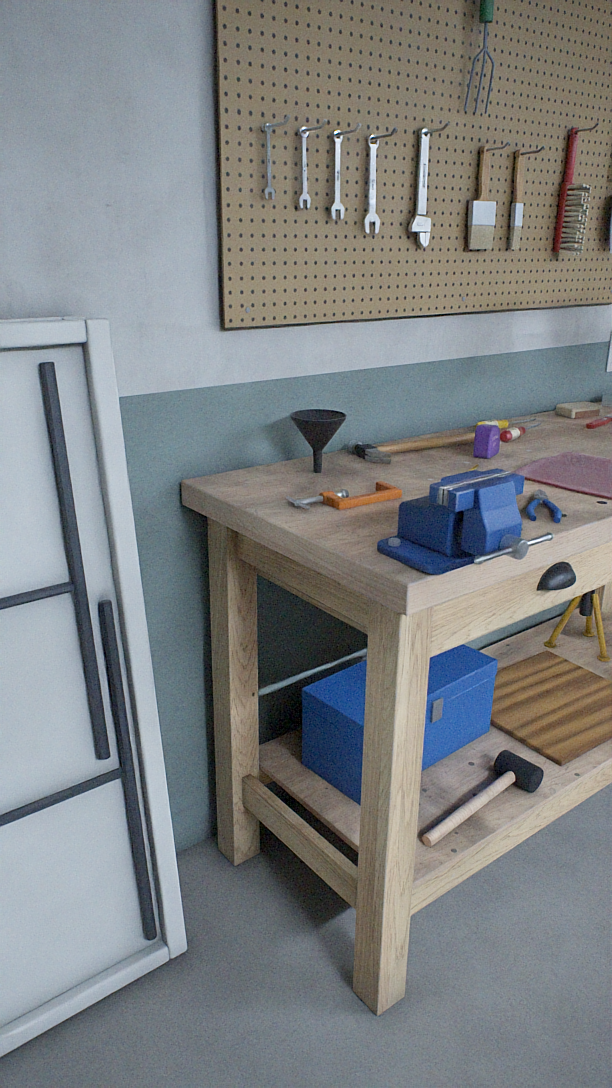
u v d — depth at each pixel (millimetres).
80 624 1351
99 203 1324
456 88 1681
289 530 1304
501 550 1087
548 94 1851
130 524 1363
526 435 1945
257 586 1770
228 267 1473
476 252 1854
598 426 2035
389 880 1365
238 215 1456
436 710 1702
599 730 1872
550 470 1640
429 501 1121
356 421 1811
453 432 1966
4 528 1265
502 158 1819
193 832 1865
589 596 2220
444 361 1929
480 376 2025
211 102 1391
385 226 1670
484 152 1756
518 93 1792
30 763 1356
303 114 1478
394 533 1292
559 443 1873
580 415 2136
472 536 1117
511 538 1104
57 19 1208
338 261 1621
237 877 1784
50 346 1262
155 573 1597
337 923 1668
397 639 1201
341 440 1799
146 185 1363
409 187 1679
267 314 1554
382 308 1728
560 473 1620
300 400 1696
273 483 1544
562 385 2247
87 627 1352
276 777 1723
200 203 1432
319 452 1599
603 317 2274
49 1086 1342
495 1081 1359
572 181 1955
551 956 1598
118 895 1506
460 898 1735
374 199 1610
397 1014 1474
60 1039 1421
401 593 1119
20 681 1322
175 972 1553
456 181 1754
